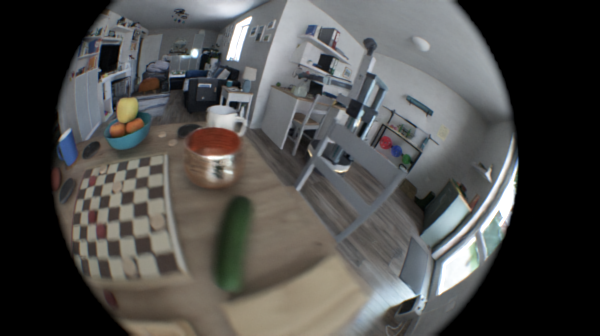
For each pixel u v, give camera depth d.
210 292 0.120
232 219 0.184
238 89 1.916
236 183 0.304
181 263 0.130
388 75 2.192
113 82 1.110
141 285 0.067
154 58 3.032
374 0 0.646
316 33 1.526
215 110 0.386
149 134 0.325
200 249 0.168
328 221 1.196
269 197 0.301
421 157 1.961
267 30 1.573
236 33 2.722
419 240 1.153
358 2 0.835
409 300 0.437
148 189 0.192
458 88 0.888
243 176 0.328
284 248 0.215
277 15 1.349
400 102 2.147
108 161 0.180
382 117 2.542
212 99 2.092
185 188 0.245
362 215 0.480
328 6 1.220
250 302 0.118
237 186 0.298
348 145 0.551
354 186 1.773
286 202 0.303
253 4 1.609
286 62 1.846
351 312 0.116
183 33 3.224
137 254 0.099
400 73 1.963
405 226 1.341
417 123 1.941
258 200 0.286
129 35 1.008
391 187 0.402
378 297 0.595
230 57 3.011
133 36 1.156
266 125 2.196
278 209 0.282
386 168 0.426
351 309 0.121
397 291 0.610
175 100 2.461
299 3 1.220
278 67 1.840
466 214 0.632
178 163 0.288
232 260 0.143
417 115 1.909
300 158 1.942
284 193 0.323
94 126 0.787
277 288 0.145
